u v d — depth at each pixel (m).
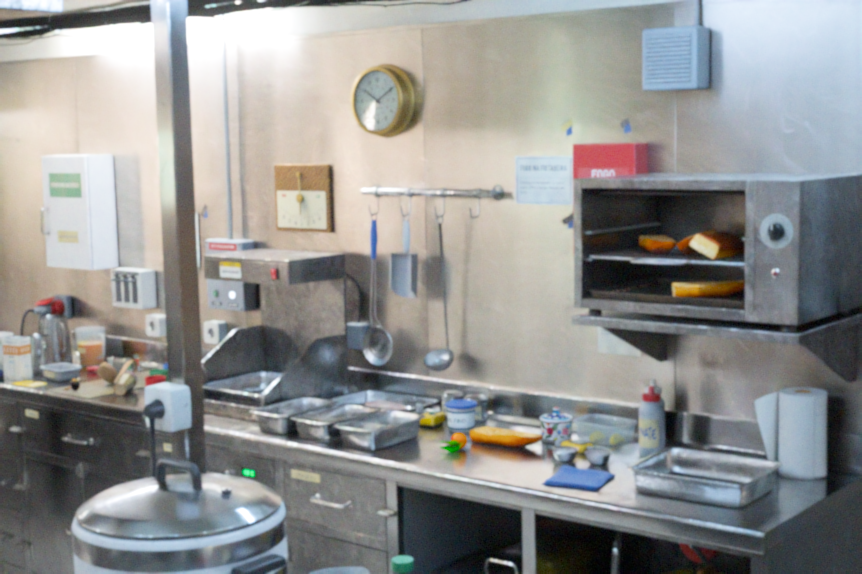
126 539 2.122
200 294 5.006
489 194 4.002
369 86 4.286
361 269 4.462
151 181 5.118
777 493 3.218
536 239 3.987
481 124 4.072
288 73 4.580
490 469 3.503
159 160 2.481
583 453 3.647
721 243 3.215
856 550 3.365
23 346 4.919
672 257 3.366
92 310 5.453
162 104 2.458
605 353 3.872
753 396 3.586
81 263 5.231
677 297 3.230
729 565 3.672
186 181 2.480
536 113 3.937
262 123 4.689
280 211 4.654
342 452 3.722
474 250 4.143
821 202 3.084
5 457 4.953
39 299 5.688
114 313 5.360
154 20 2.446
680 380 3.724
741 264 3.114
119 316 5.340
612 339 3.846
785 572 3.013
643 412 3.580
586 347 3.913
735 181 3.079
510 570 3.679
